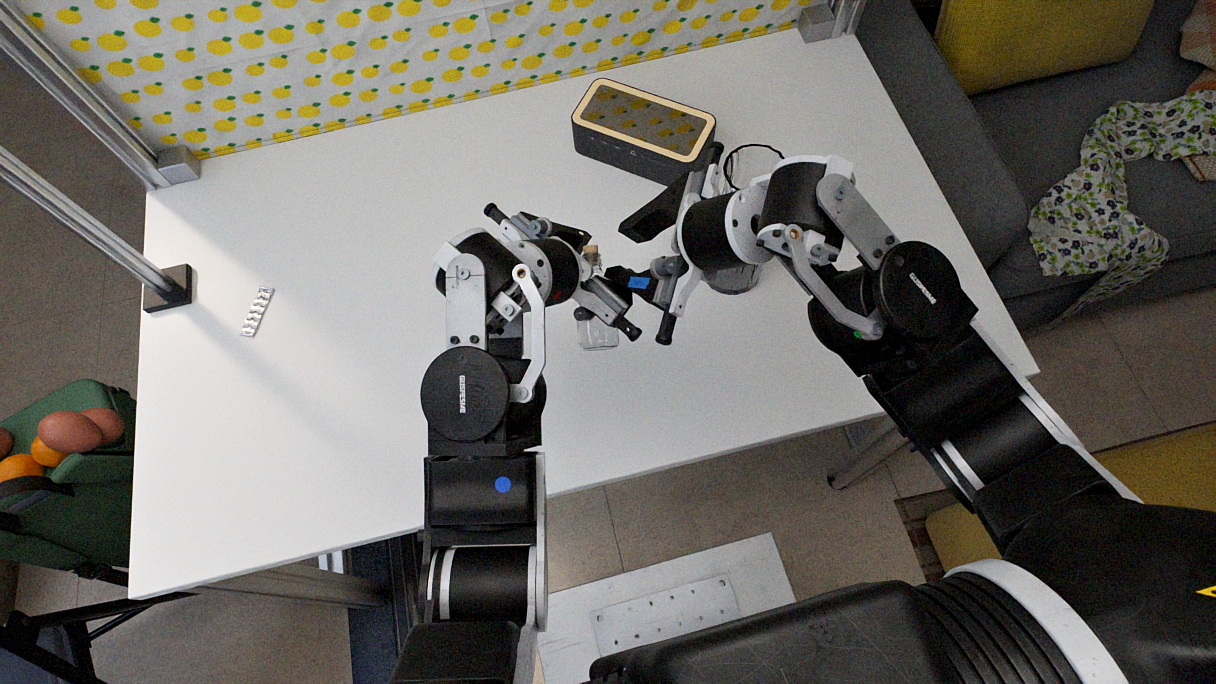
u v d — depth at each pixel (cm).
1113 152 121.1
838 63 99.7
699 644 21.4
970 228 101.0
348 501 77.5
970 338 42.2
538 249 50.5
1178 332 154.0
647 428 79.0
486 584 43.9
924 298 41.9
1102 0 112.9
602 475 77.1
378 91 95.6
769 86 98.7
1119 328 155.2
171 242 93.5
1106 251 115.3
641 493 146.3
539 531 45.4
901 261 41.9
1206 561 24.3
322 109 96.2
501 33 91.7
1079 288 129.5
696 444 77.9
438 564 44.6
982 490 37.7
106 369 165.8
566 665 90.6
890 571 137.1
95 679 95.6
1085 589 24.6
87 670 98.5
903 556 138.1
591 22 93.5
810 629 21.3
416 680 31.4
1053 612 23.4
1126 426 146.2
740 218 47.3
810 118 95.9
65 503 107.2
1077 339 154.7
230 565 75.4
